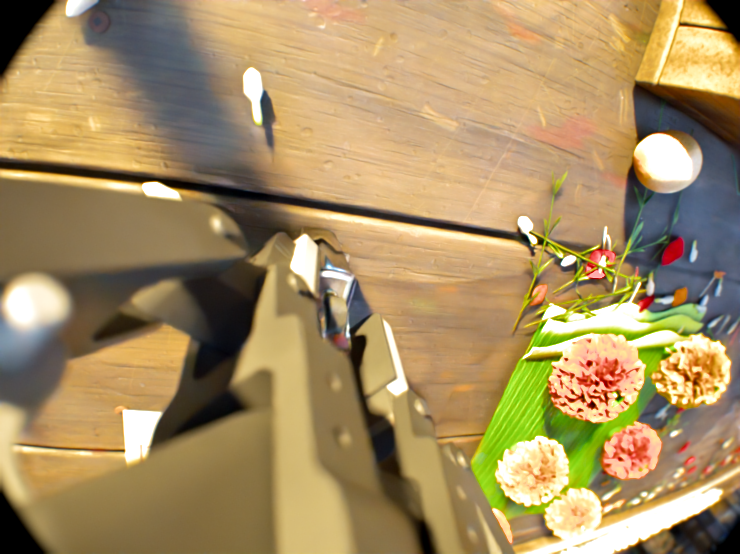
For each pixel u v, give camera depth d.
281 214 0.132
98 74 0.096
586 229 0.176
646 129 0.157
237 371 0.056
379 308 0.165
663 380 0.236
